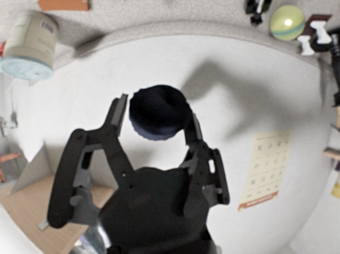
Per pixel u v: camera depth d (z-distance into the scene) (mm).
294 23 69
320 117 192
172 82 214
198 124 104
